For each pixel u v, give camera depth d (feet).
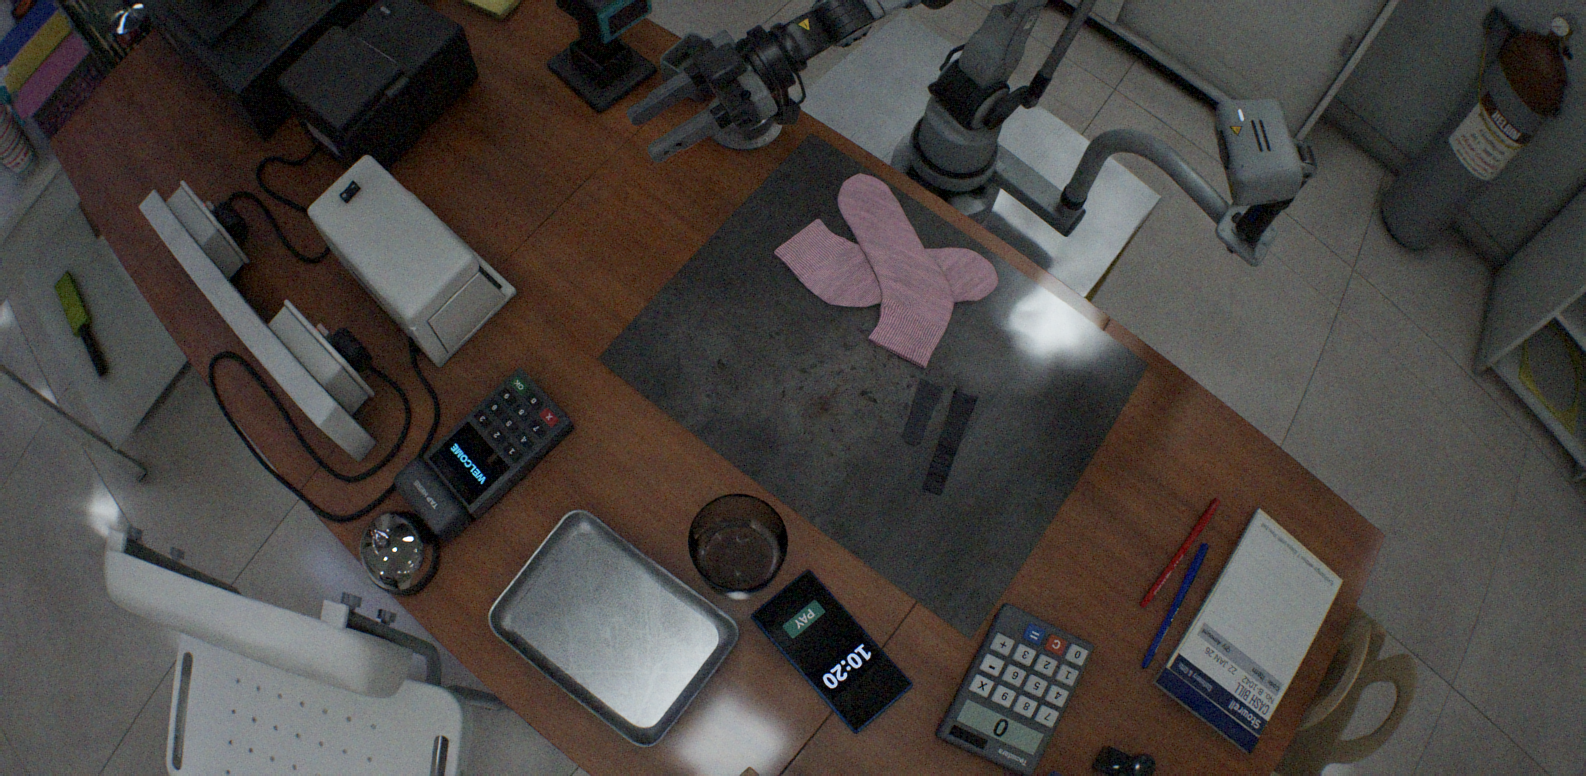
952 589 2.881
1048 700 2.683
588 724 2.669
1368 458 6.242
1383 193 7.288
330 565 5.656
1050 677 2.723
